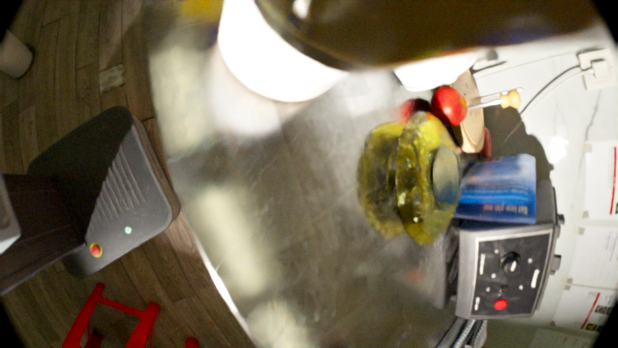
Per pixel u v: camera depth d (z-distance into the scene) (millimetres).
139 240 501
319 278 178
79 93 540
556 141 285
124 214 483
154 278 695
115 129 474
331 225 186
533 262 199
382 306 220
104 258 432
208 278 815
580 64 165
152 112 729
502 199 212
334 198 188
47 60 413
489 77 401
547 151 314
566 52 192
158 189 544
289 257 165
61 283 445
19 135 359
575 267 245
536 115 318
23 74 332
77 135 402
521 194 191
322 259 180
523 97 336
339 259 189
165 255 733
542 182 283
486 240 254
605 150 163
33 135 411
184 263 770
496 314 245
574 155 245
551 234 177
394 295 231
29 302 303
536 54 262
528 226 206
